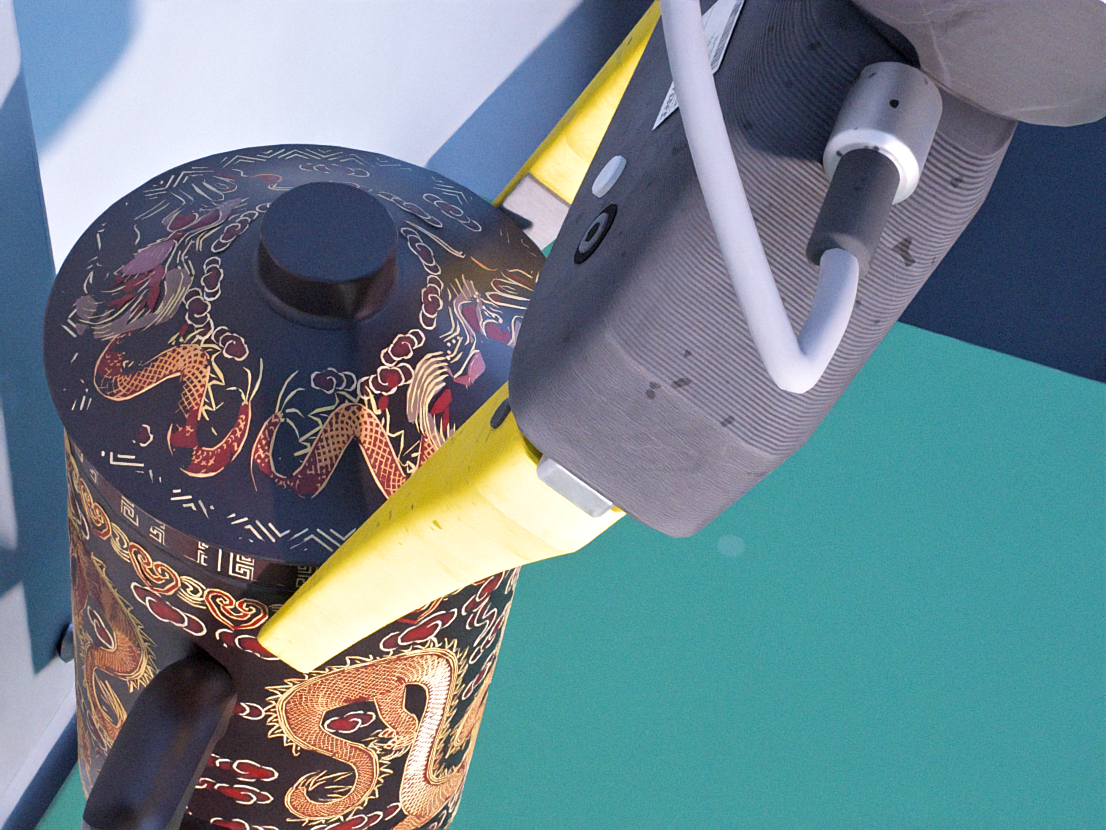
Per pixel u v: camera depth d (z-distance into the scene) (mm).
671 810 773
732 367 299
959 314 1754
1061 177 1847
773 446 301
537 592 826
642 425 302
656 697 800
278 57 796
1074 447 873
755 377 299
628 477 308
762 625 820
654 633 816
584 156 430
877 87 295
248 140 792
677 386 298
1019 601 829
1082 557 842
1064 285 1775
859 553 840
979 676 809
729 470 304
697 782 780
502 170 1058
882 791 780
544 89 1081
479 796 775
